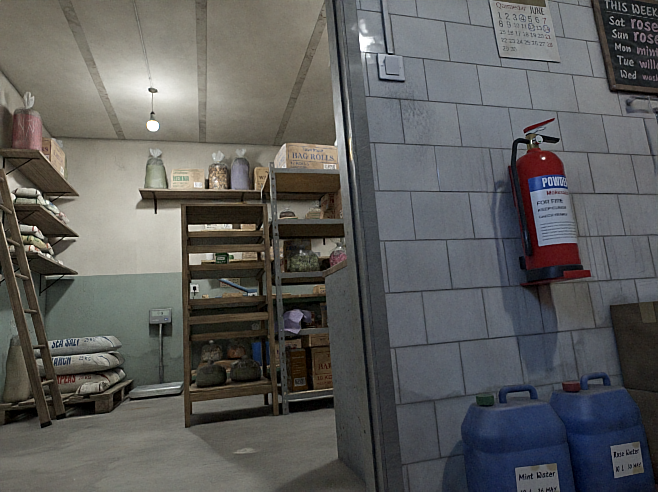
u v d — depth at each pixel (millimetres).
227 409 3123
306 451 1895
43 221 3969
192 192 4853
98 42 3361
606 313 1424
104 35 3290
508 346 1302
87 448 2262
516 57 1525
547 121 1365
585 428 1110
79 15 3071
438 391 1215
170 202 5009
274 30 3385
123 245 4786
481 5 1533
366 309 1212
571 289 1404
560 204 1238
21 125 3597
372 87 1347
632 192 1557
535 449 1032
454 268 1303
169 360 4690
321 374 2917
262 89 4196
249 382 2867
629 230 1519
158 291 4793
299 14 3234
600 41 1652
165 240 4915
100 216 4779
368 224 1251
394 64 1366
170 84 3993
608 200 1519
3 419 3188
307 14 3240
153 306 4750
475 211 1361
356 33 1365
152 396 4040
